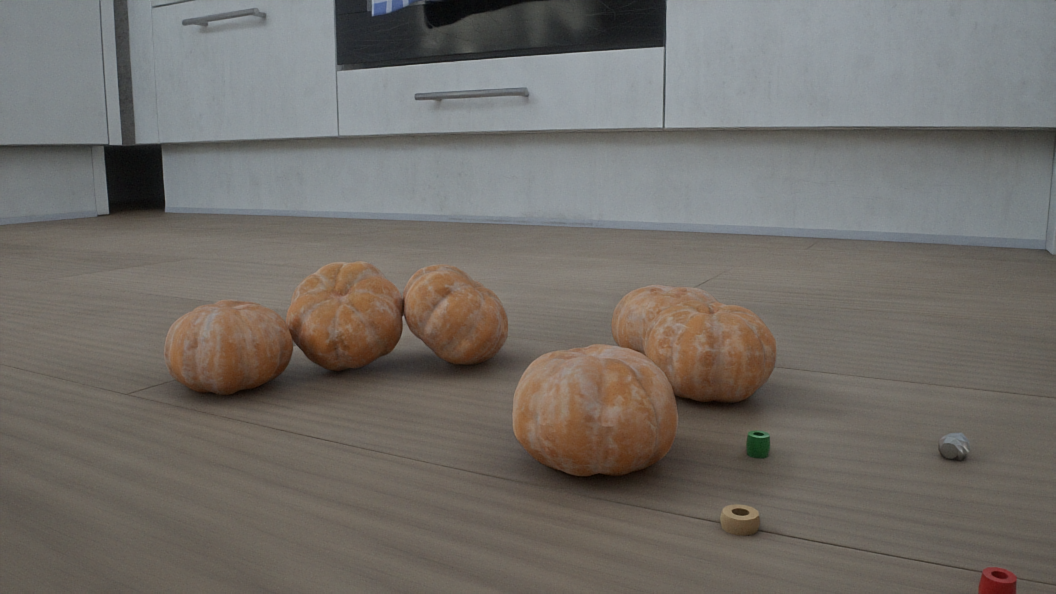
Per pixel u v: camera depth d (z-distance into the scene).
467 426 0.322
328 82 1.369
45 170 1.510
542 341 0.471
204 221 1.436
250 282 0.703
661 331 0.346
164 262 0.851
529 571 0.207
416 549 0.219
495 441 0.304
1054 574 0.198
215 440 0.304
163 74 1.567
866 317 0.538
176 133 1.575
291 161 1.525
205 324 0.351
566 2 1.139
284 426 0.321
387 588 0.198
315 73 1.379
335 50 1.353
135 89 1.615
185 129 1.560
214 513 0.240
